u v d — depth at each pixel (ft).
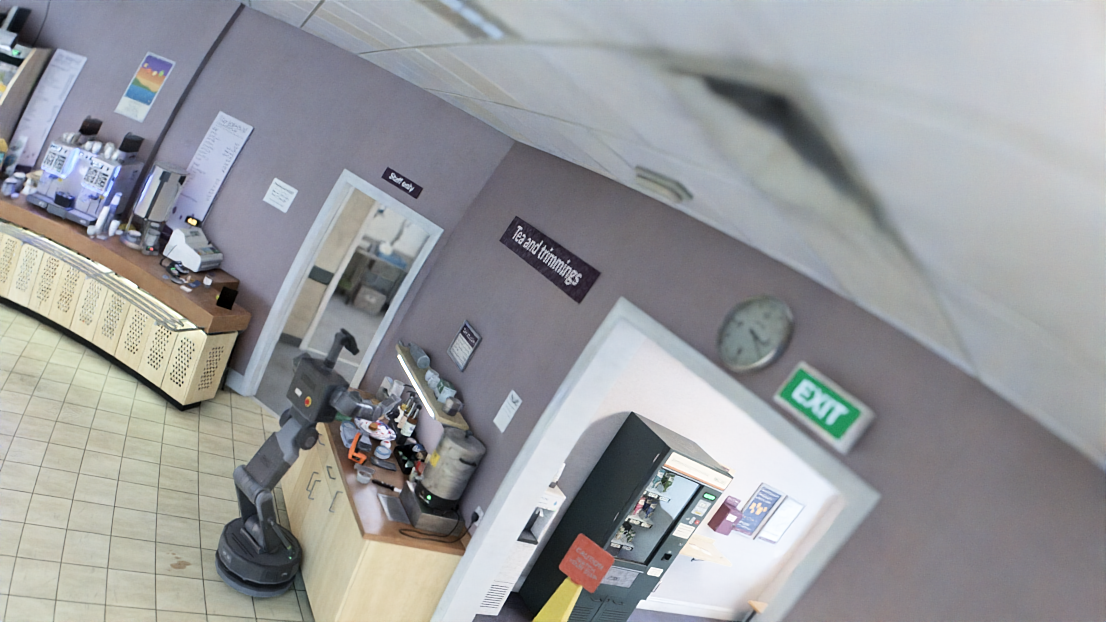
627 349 9.510
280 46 8.358
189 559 8.294
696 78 3.533
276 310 12.211
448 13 4.041
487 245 11.382
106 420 8.078
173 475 9.107
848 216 4.321
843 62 2.217
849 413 6.804
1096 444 5.203
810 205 4.646
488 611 14.113
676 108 4.100
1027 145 2.051
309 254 11.941
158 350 9.344
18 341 6.063
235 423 11.906
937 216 3.276
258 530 8.887
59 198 5.497
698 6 2.304
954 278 4.076
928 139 2.479
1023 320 3.941
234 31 7.186
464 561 10.266
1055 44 1.371
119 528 7.187
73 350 7.877
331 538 9.389
